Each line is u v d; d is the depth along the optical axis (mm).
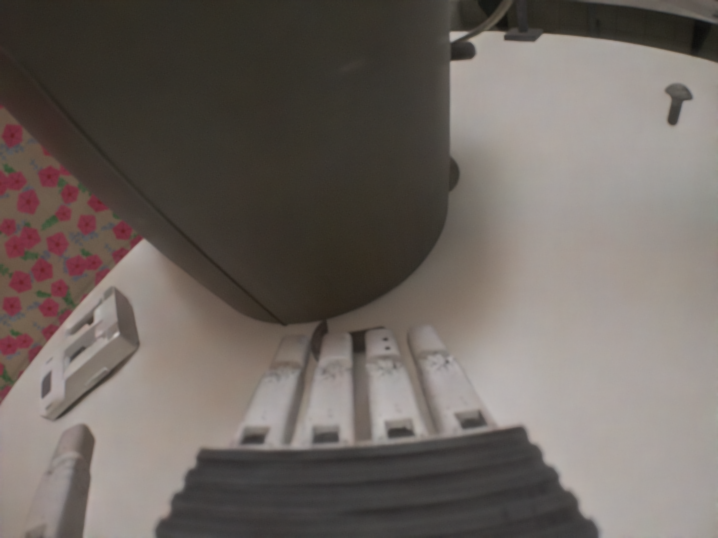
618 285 186
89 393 243
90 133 97
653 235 199
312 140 123
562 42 473
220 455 64
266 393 108
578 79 370
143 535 155
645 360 152
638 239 201
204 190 125
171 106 94
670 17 1011
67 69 75
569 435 144
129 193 126
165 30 75
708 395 127
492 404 166
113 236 354
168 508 166
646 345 157
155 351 255
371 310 227
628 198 226
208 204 131
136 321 287
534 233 231
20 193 252
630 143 266
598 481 125
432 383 109
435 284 226
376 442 73
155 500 170
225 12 78
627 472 122
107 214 340
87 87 81
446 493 52
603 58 403
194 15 75
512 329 190
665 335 156
